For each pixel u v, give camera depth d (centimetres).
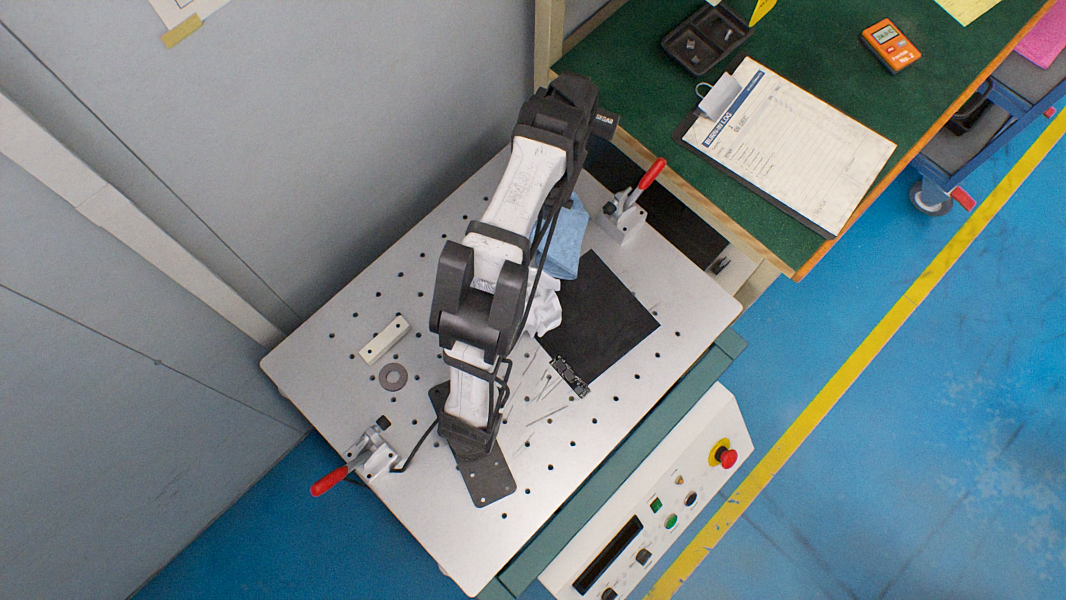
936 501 184.3
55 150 68.8
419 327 117.4
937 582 177.8
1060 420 191.5
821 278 204.5
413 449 109.0
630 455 122.1
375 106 108.2
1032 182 215.4
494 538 106.6
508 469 108.9
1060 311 201.8
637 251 122.3
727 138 121.3
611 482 120.6
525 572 115.8
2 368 87.9
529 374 114.9
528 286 118.8
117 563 154.7
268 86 88.3
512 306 73.2
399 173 128.0
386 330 114.9
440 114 124.3
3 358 86.9
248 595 175.3
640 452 122.3
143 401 117.2
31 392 95.0
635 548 125.6
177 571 177.0
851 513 183.1
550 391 114.1
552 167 80.0
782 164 119.7
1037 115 160.3
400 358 115.6
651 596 176.0
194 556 178.2
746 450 137.2
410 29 101.5
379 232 138.2
